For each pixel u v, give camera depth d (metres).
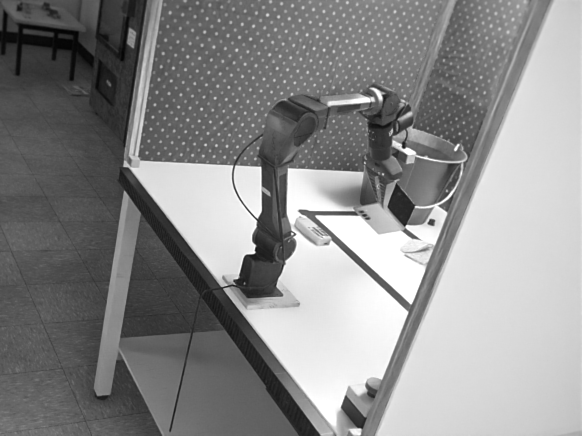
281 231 1.455
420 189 2.175
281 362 1.428
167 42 2.053
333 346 1.524
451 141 2.424
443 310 1.074
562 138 0.987
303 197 2.263
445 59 2.433
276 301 1.612
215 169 2.300
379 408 1.176
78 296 3.143
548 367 1.302
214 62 2.149
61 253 3.438
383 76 2.449
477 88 2.316
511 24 2.188
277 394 1.392
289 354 1.457
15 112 5.008
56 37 6.317
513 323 1.176
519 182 0.996
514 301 1.144
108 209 3.986
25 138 4.625
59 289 3.157
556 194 1.046
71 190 4.092
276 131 1.414
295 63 2.272
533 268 1.119
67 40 6.832
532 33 0.879
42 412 2.457
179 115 2.190
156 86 2.109
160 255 3.654
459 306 1.086
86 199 4.033
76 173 4.321
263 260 1.583
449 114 2.427
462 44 2.364
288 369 1.410
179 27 2.045
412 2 2.344
